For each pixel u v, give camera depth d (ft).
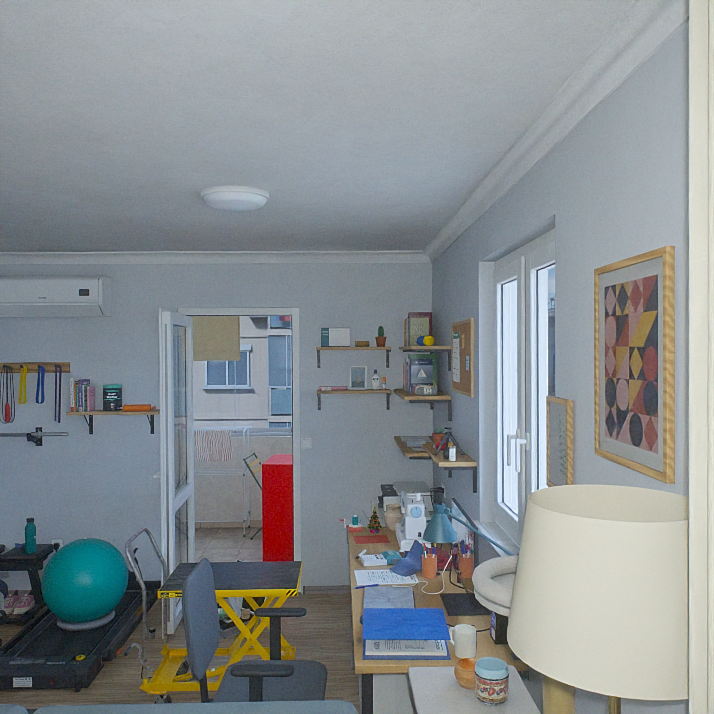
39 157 8.381
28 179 9.443
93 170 8.997
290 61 5.648
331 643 13.873
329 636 14.213
